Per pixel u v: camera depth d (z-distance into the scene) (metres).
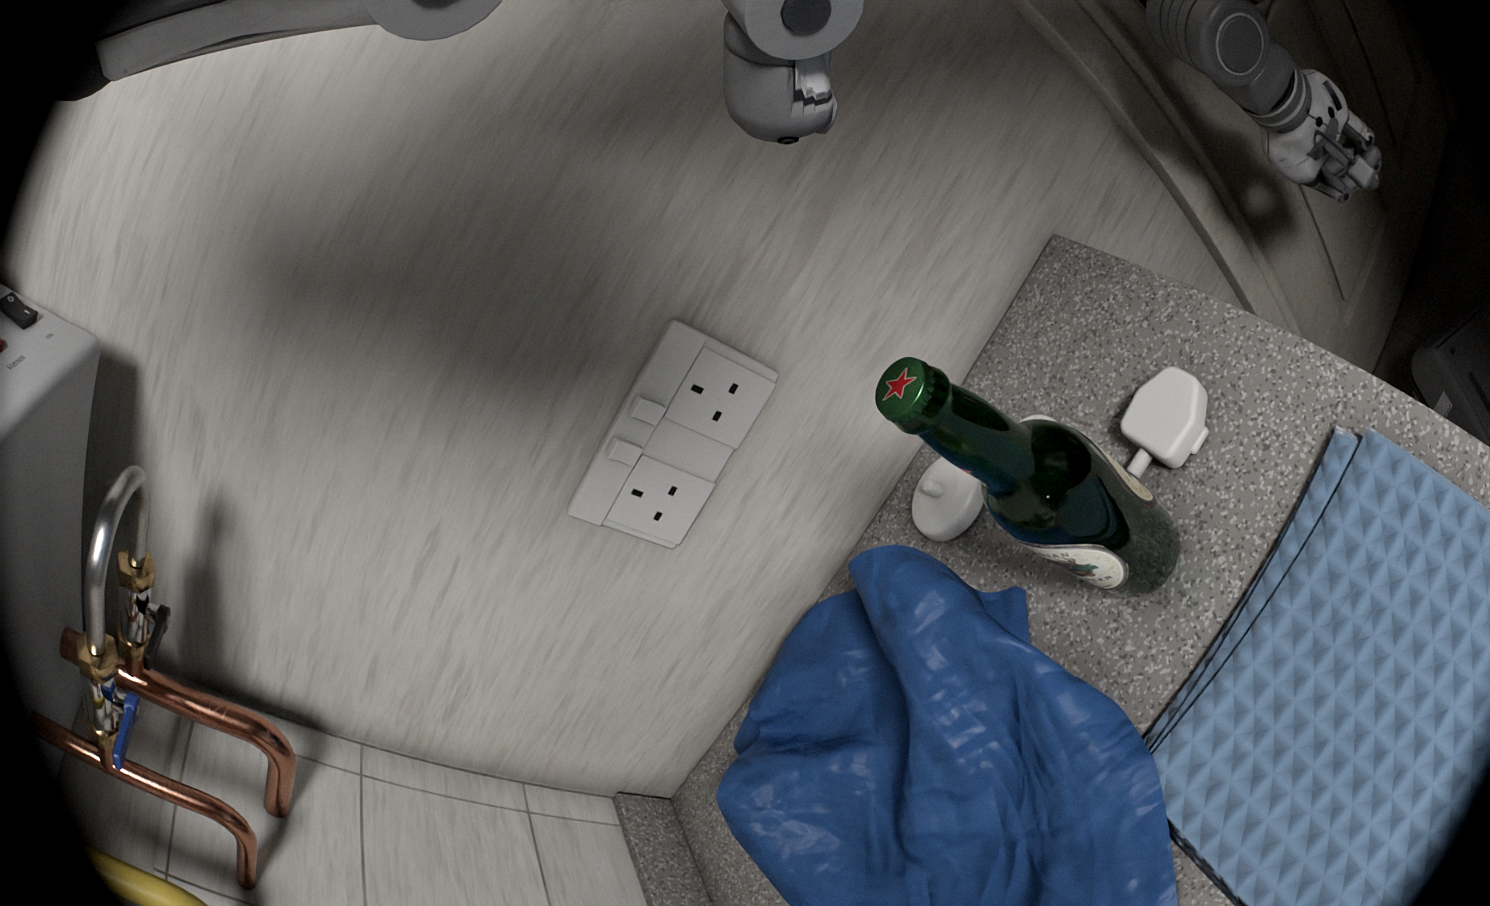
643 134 0.386
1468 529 0.199
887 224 0.469
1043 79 0.457
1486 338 0.563
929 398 0.241
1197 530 0.346
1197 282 0.614
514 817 0.520
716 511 0.521
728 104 0.109
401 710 0.495
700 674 0.588
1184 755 0.294
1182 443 0.353
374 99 0.317
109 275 0.279
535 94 0.352
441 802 0.486
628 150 0.387
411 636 0.471
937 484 0.488
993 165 0.476
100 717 0.211
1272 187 0.605
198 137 0.276
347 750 0.468
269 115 0.293
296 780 0.406
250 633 0.417
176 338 0.319
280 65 0.282
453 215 0.366
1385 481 0.248
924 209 0.473
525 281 0.400
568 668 0.535
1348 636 0.244
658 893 0.515
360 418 0.394
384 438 0.405
